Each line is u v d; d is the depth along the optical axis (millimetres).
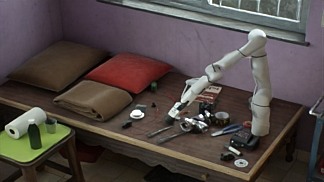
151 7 4247
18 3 4239
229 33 4035
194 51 4257
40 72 4223
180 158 3643
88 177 4220
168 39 4307
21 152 3665
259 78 3555
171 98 4124
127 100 4038
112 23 4470
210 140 3748
